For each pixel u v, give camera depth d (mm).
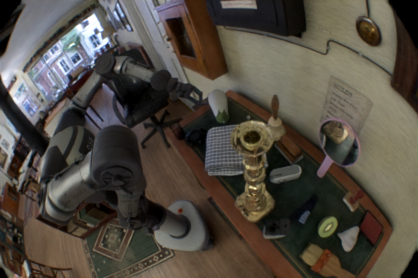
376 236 213
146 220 423
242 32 453
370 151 274
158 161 1857
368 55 157
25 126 239
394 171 196
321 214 349
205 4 446
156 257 1213
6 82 2186
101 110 3243
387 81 142
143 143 2007
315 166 434
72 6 2592
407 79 74
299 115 495
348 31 165
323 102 366
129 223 351
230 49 578
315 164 437
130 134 253
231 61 634
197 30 510
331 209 344
